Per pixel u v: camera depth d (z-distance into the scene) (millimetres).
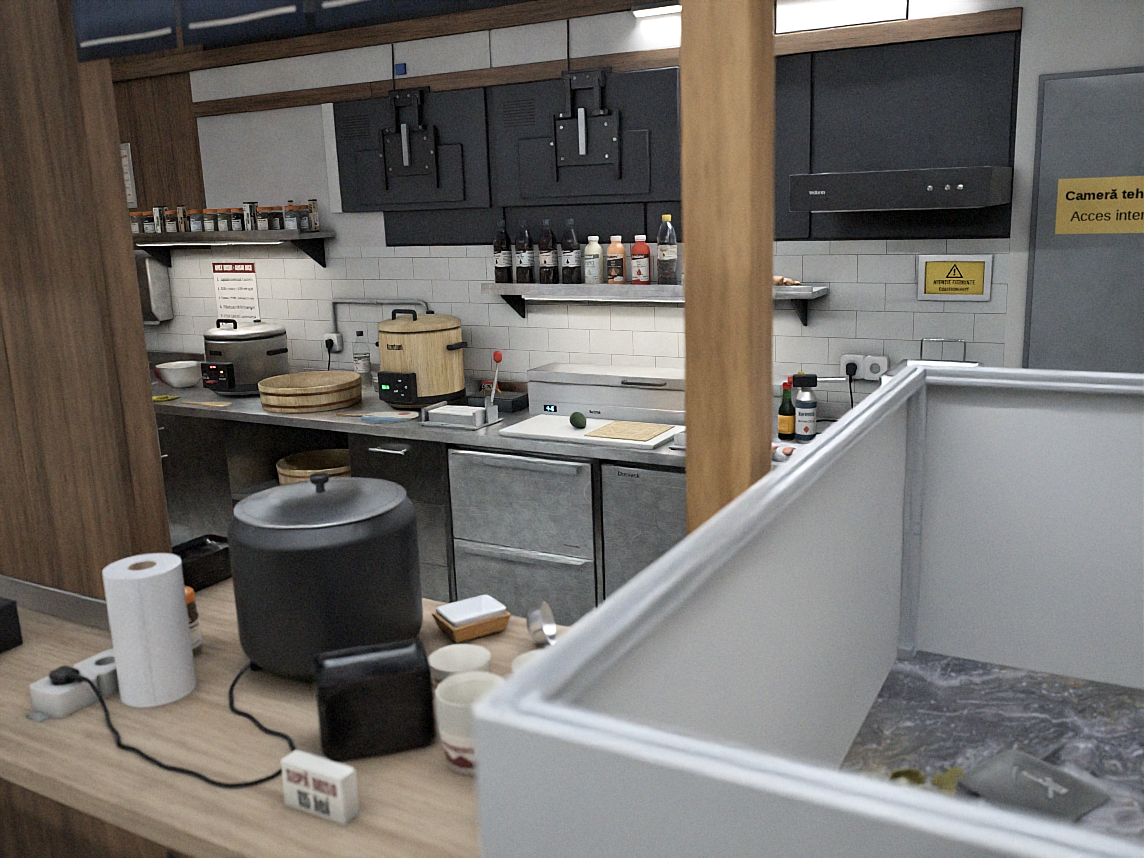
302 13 1472
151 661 1709
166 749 1585
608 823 646
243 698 1742
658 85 3827
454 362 4228
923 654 2032
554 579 3736
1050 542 1886
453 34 4245
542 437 3618
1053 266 3305
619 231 4065
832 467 1351
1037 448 1863
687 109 1236
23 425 2061
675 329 4036
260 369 4652
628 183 3953
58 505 2057
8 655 1950
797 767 602
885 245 3572
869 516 1708
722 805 602
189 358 5457
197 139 5122
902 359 3504
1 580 2206
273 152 4889
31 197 1898
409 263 4622
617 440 3482
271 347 4676
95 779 1509
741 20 1182
